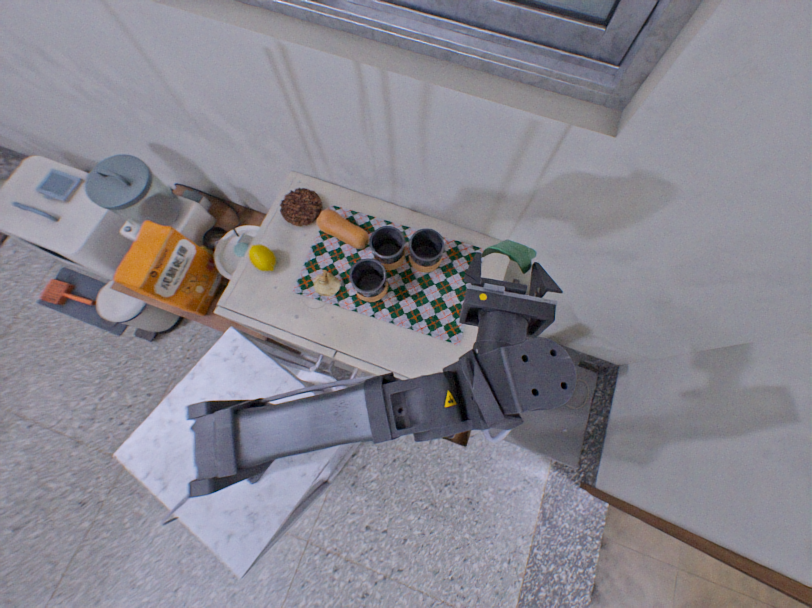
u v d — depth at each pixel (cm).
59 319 158.7
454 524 136.5
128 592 129.4
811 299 65.9
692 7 37.4
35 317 158.9
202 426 33.4
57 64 84.6
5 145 170.1
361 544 134.4
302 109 67.8
